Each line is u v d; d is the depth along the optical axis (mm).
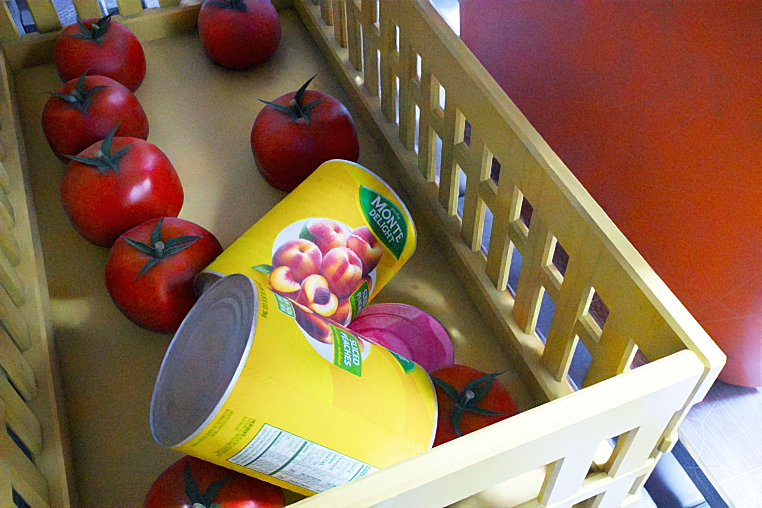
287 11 647
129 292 401
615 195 427
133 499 370
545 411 245
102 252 473
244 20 561
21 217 465
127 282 401
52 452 364
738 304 366
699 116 338
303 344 299
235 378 278
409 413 326
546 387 384
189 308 409
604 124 411
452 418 341
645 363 430
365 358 322
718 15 306
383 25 469
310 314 318
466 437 240
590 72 405
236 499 319
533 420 243
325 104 480
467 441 238
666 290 276
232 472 327
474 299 441
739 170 327
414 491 233
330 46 579
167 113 561
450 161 431
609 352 322
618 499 336
